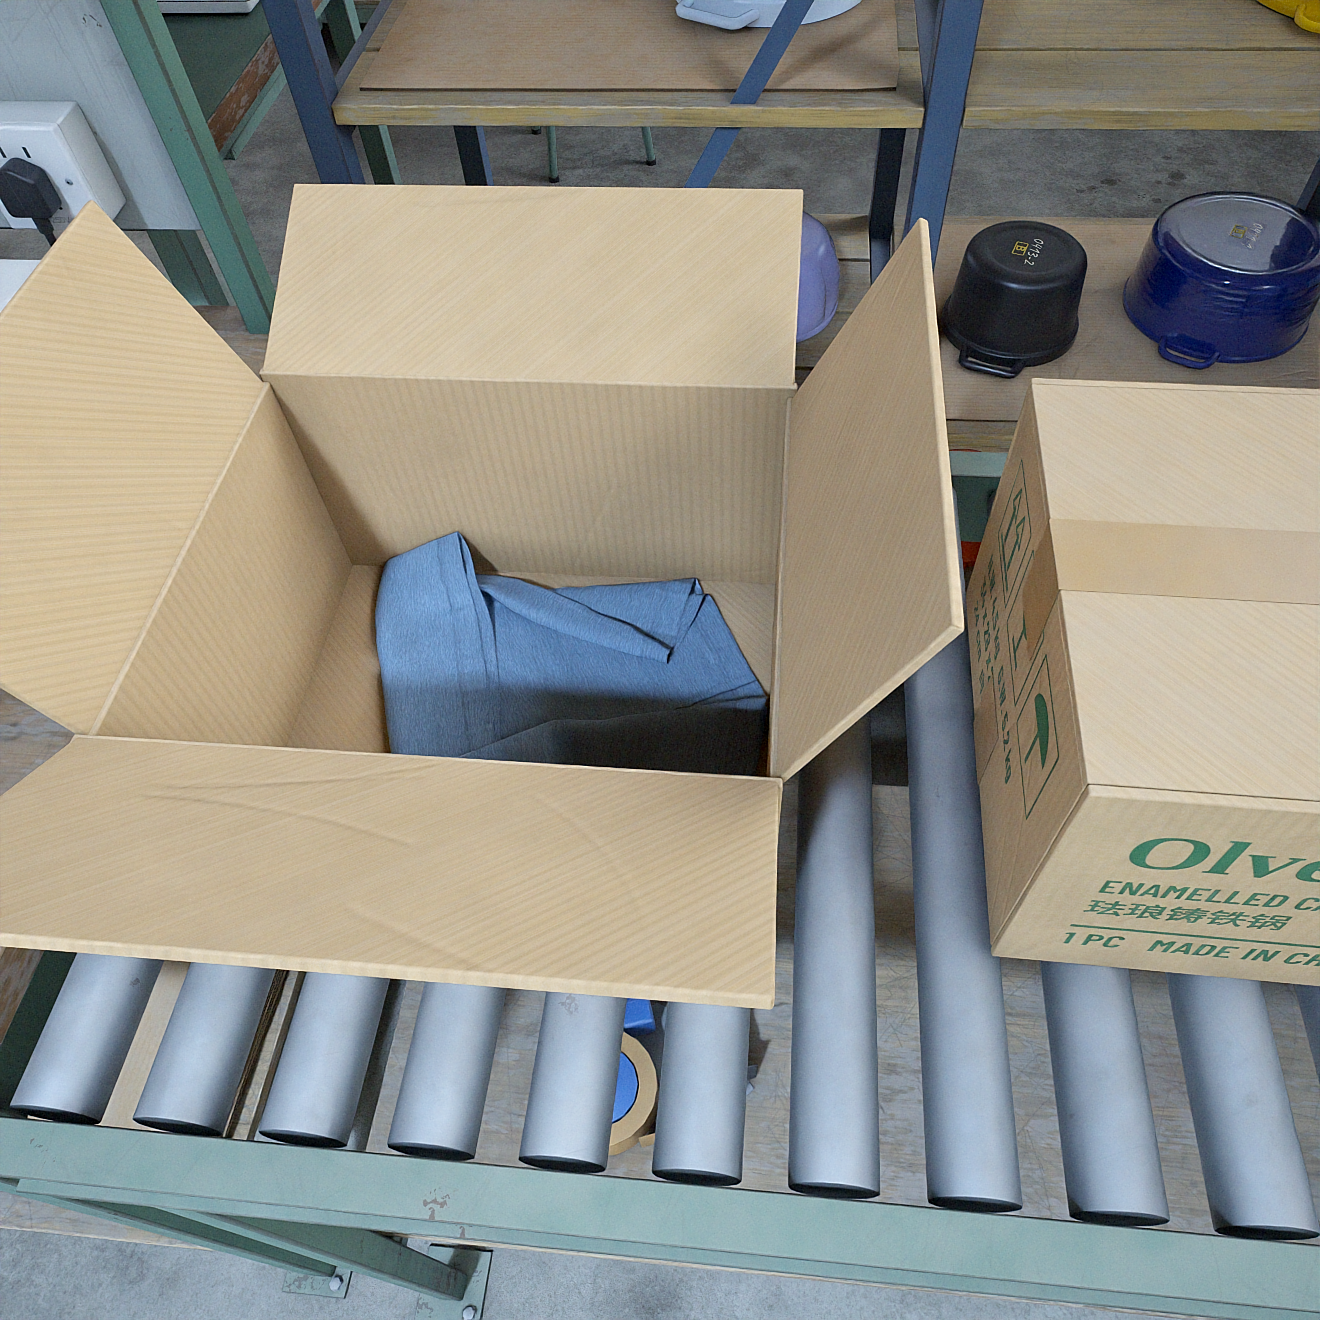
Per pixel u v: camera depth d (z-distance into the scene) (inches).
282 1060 23.15
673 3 43.54
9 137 31.55
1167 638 18.99
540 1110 22.16
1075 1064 22.37
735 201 25.15
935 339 17.91
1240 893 19.52
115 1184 21.60
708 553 28.94
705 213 25.14
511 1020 43.31
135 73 30.91
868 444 18.93
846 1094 21.97
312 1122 22.17
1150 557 20.14
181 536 22.09
